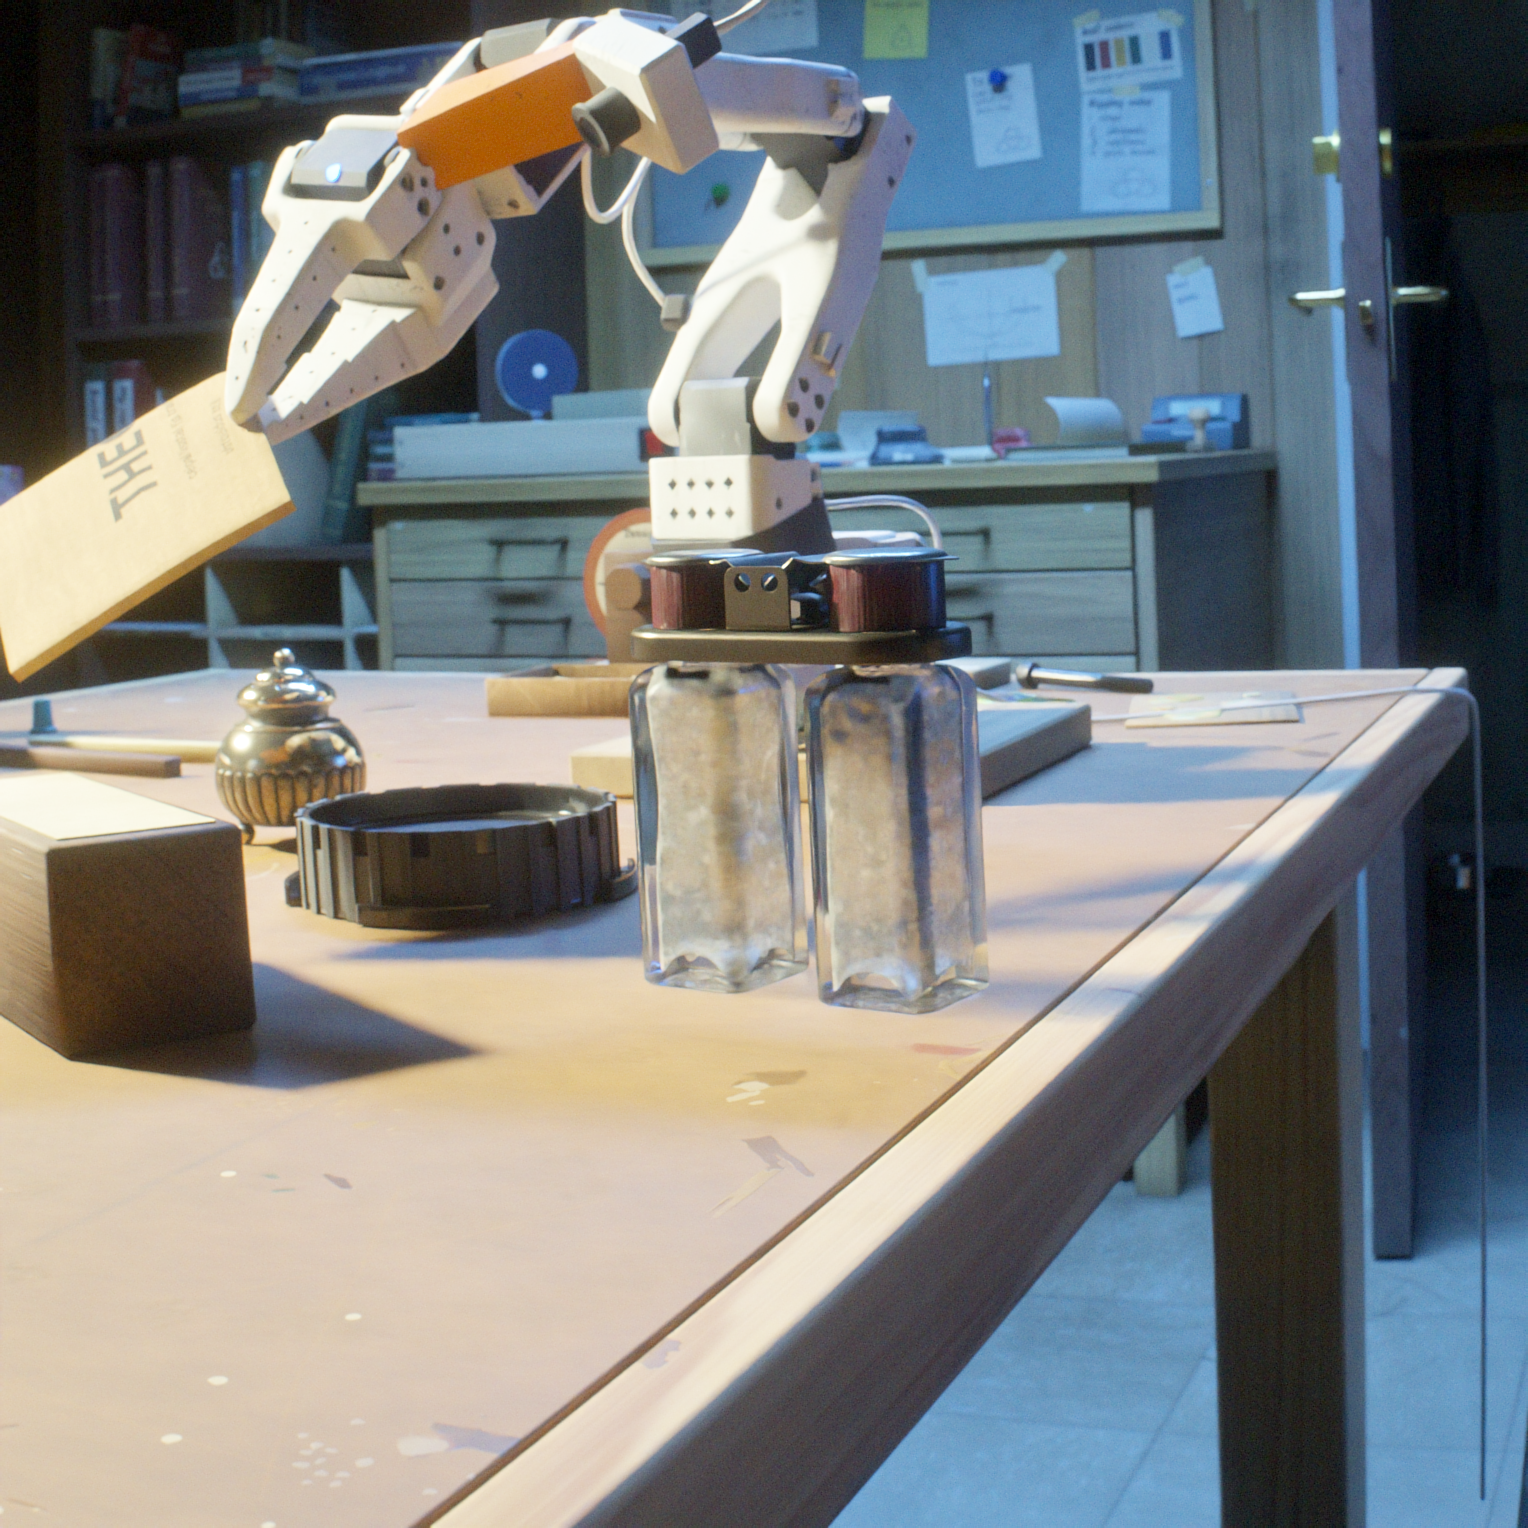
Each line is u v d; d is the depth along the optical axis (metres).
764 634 0.476
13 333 3.705
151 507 0.573
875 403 3.327
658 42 0.598
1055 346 3.248
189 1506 0.230
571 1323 0.292
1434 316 4.228
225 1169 0.357
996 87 3.264
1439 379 4.214
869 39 3.319
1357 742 0.857
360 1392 0.266
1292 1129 1.012
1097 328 3.235
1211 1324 2.112
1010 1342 2.085
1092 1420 1.894
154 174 3.375
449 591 2.745
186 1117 0.387
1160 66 3.197
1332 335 3.140
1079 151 3.230
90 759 0.852
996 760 0.765
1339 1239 1.006
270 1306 0.295
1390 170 2.314
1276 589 3.159
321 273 0.602
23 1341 0.276
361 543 3.308
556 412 2.905
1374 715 0.937
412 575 2.760
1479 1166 2.553
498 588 2.725
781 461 0.751
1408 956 2.338
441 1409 0.262
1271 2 3.166
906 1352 0.329
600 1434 0.255
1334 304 2.336
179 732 0.990
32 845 0.431
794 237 0.792
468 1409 0.262
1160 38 3.198
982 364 3.282
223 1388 0.265
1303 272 3.152
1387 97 2.708
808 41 3.348
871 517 2.589
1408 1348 2.022
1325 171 2.339
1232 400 3.025
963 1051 0.434
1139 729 0.925
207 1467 0.241
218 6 3.642
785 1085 0.413
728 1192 0.350
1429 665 4.403
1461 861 4.280
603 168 3.456
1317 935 1.010
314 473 3.414
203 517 0.563
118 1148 0.366
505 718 1.031
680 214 3.405
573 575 2.696
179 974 0.442
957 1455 1.828
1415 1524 1.655
